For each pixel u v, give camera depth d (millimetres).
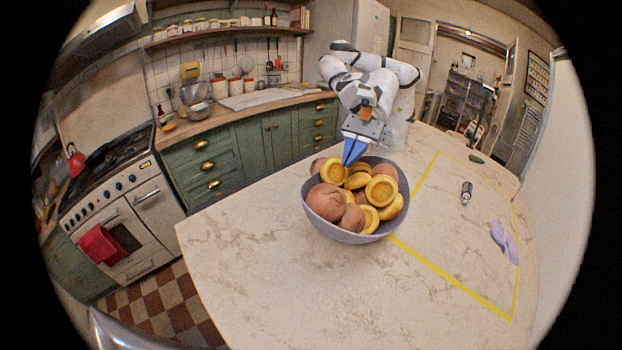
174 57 800
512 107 991
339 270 333
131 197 575
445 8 1002
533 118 736
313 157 669
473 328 162
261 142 1131
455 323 193
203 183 937
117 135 683
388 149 741
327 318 251
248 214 441
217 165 963
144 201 645
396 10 1485
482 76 2403
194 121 793
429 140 885
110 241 472
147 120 847
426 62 1620
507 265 253
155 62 708
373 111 361
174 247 891
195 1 608
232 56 1128
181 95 776
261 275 315
